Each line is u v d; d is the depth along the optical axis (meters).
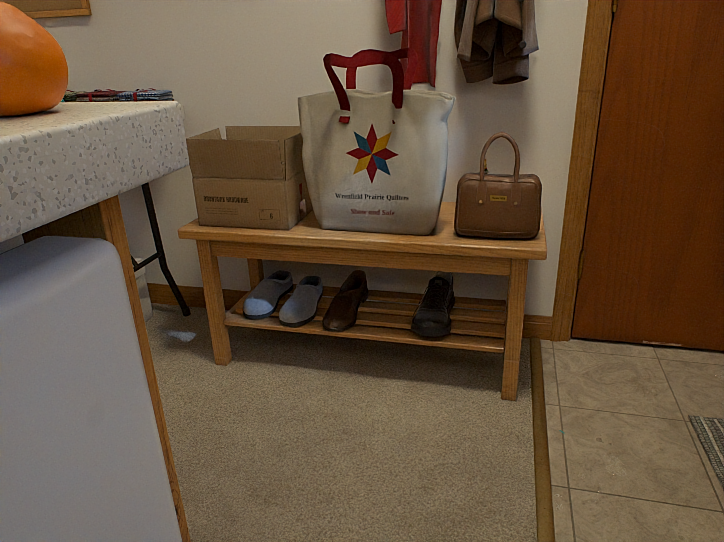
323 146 1.425
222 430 1.458
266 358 1.782
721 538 1.096
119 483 0.297
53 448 0.250
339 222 1.486
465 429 1.426
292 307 1.651
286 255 1.546
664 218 1.594
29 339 0.233
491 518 1.162
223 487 1.271
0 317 0.220
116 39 1.818
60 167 0.237
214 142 1.459
